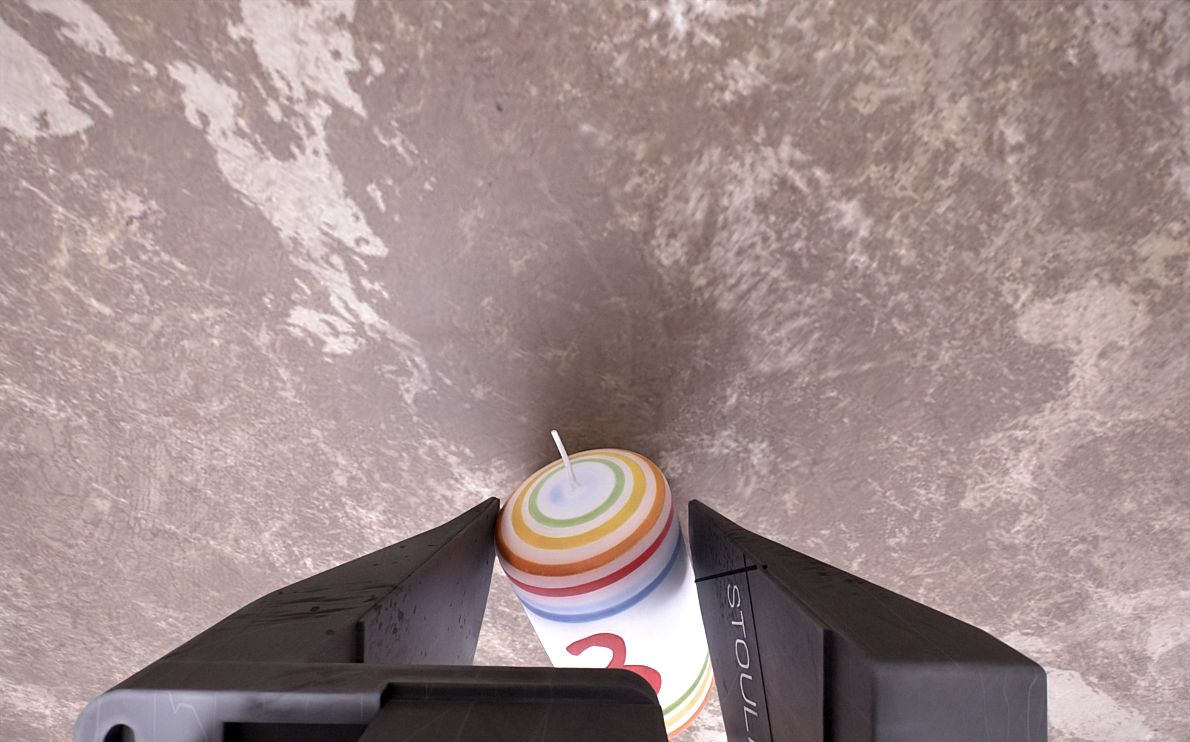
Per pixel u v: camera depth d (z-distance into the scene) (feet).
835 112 0.338
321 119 0.347
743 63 0.326
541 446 0.468
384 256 0.390
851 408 0.442
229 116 0.347
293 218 0.378
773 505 0.494
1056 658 0.590
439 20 0.319
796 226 0.372
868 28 0.316
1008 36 0.316
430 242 0.384
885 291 0.393
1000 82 0.328
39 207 0.379
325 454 0.478
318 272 0.397
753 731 0.263
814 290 0.394
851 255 0.381
